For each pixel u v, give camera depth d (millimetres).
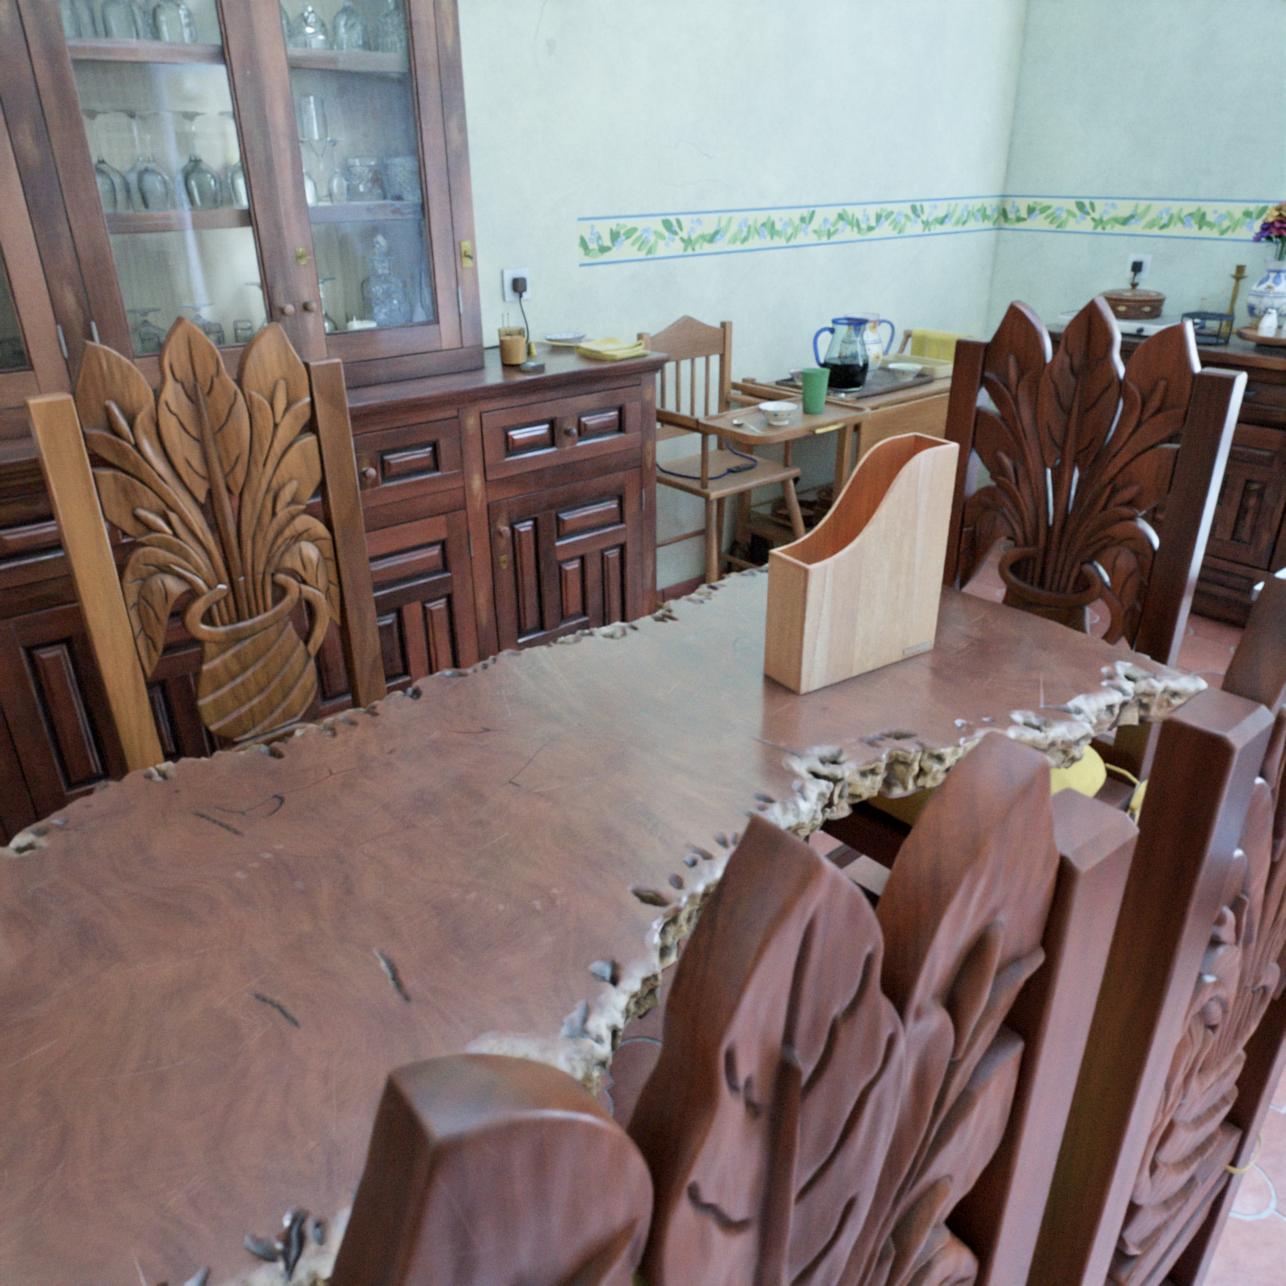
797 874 326
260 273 2093
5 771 1974
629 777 1203
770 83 3104
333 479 1698
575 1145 296
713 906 340
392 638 2431
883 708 1346
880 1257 491
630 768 1221
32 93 1764
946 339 3671
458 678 1438
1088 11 3586
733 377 3415
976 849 397
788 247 3377
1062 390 1638
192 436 1540
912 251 3786
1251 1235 1485
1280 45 3183
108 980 914
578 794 1172
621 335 3062
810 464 3818
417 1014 873
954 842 403
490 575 2557
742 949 328
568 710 1351
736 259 3251
